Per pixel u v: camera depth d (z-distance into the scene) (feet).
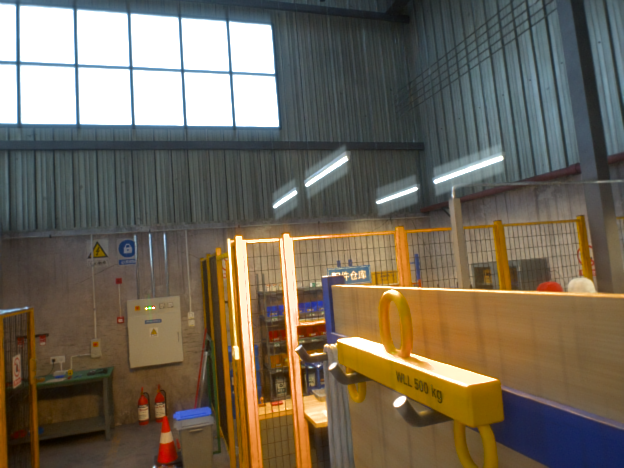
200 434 13.611
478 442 1.687
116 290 20.115
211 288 17.277
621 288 12.794
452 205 10.529
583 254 13.326
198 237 21.490
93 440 17.820
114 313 19.979
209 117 22.494
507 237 19.718
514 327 1.482
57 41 20.717
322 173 14.692
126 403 19.694
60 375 18.516
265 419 10.240
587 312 1.217
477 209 21.536
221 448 16.028
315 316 22.792
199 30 22.857
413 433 2.150
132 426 19.208
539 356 1.386
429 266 25.129
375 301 2.479
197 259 21.357
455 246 10.497
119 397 19.638
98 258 20.033
